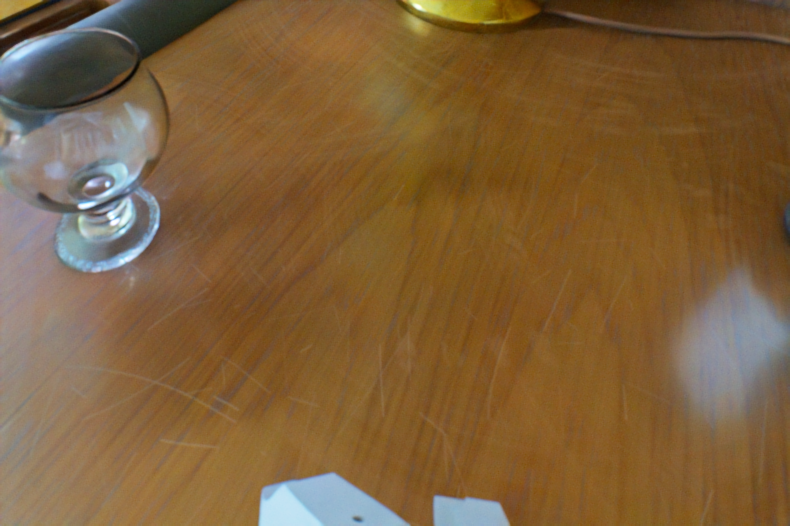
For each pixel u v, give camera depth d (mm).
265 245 262
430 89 363
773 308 252
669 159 321
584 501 193
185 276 248
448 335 232
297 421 205
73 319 232
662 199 297
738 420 216
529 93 364
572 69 388
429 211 282
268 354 223
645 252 270
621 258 267
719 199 300
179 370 217
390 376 218
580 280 256
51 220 270
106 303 238
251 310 236
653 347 234
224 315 234
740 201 300
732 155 327
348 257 258
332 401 211
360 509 118
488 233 273
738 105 364
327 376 217
